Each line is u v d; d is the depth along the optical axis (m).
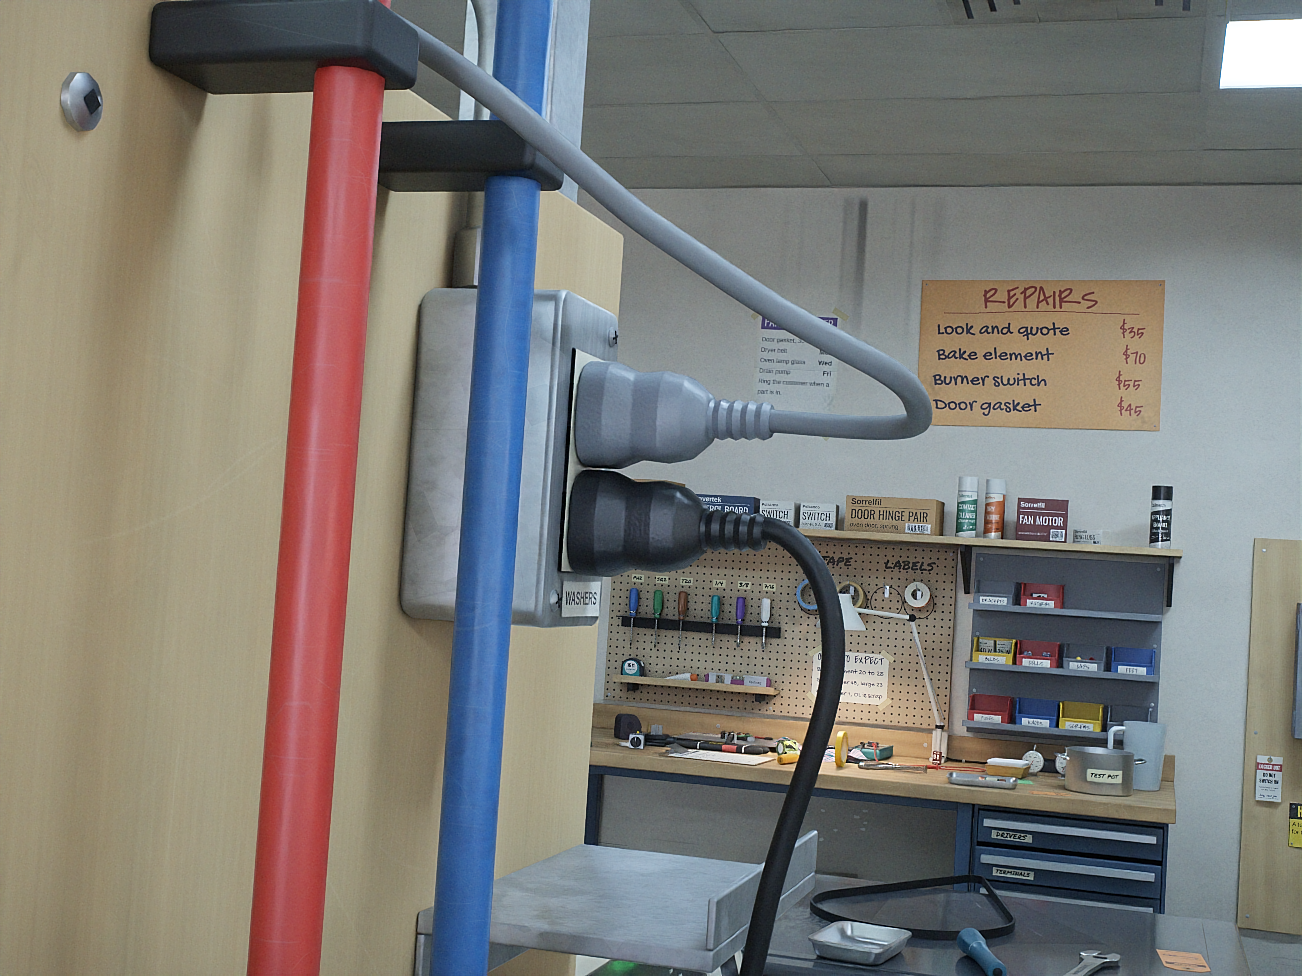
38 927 0.357
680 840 5.854
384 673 0.511
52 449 0.354
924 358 5.713
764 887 0.503
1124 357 5.520
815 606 5.692
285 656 0.364
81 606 0.366
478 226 0.535
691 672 5.859
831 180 5.758
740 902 0.543
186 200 0.397
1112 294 5.545
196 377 0.405
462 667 0.460
